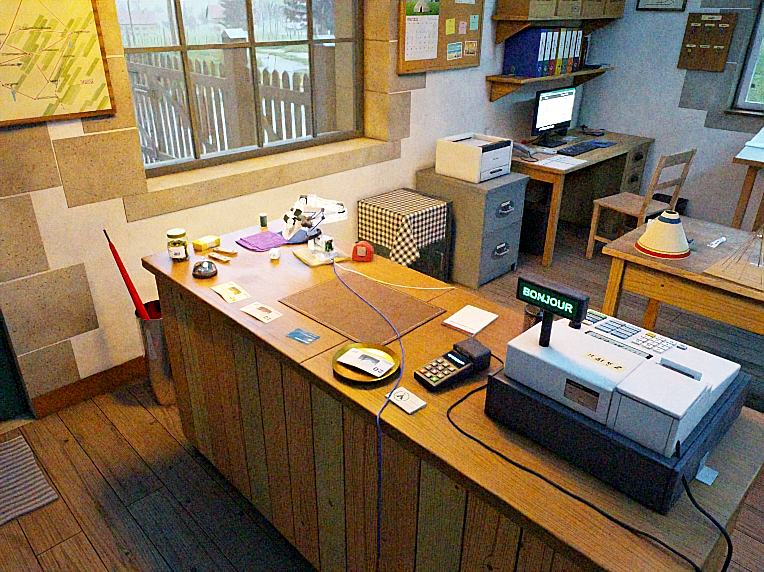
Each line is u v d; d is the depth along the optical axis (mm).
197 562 2021
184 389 2294
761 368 3121
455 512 1264
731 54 4345
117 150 2560
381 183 3805
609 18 4702
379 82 3611
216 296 1837
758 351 3273
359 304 1787
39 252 2470
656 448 1052
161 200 2776
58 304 2597
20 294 2472
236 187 3042
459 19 3794
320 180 3433
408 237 3450
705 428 1117
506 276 4144
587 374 1128
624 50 4884
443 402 1360
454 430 1271
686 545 1006
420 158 3995
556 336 1256
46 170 2387
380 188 3813
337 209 2037
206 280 1942
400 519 1434
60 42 2260
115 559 2030
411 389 1404
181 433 2621
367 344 1557
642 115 4940
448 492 1260
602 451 1116
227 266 2045
